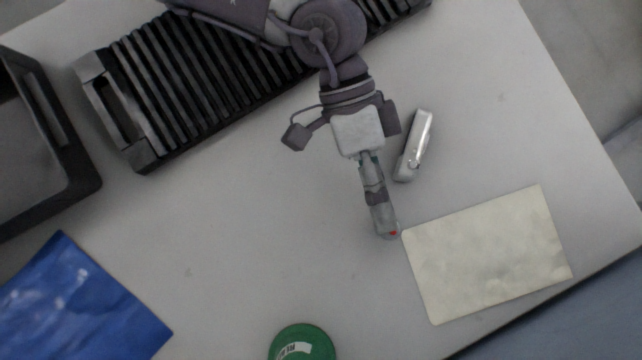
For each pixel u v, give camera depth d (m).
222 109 0.645
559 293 0.666
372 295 0.662
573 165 0.672
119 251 0.664
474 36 0.680
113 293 0.653
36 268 0.660
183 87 0.646
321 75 0.505
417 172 0.670
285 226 0.666
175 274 0.663
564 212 0.668
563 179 0.671
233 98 0.646
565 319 0.634
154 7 0.680
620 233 0.667
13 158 0.658
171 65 0.648
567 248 0.666
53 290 0.658
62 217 0.666
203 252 0.664
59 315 0.652
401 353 0.659
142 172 0.652
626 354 0.498
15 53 0.618
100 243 0.664
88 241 0.664
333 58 0.490
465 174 0.671
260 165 0.670
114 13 0.680
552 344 0.593
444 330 0.660
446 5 0.682
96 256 0.663
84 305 0.651
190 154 0.671
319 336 0.651
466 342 0.660
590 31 1.555
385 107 0.524
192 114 0.657
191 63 0.650
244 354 0.658
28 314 0.640
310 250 0.665
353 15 0.492
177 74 0.648
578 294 0.682
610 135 1.539
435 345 0.659
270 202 0.668
